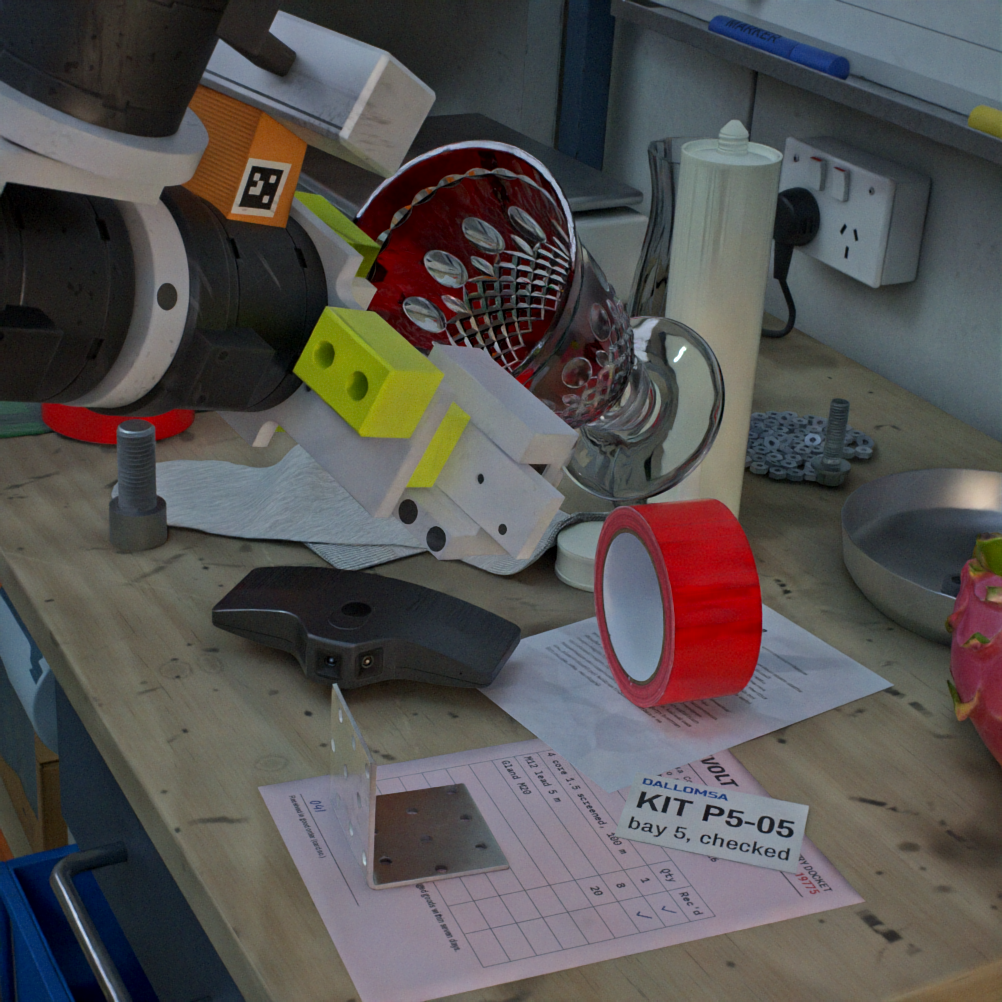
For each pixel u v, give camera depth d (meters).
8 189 0.420
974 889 0.751
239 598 0.880
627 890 0.736
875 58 1.179
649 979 0.689
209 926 0.725
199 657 0.877
